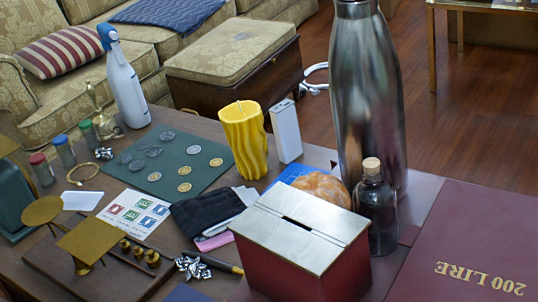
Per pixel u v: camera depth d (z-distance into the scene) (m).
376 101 0.505
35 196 0.959
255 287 0.514
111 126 1.168
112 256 0.848
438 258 0.484
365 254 0.472
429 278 0.468
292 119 0.966
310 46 3.063
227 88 2.152
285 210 0.490
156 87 2.465
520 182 1.885
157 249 0.845
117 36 1.071
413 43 2.884
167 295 0.755
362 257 0.470
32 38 2.550
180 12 2.644
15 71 1.985
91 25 2.759
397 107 0.519
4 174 0.903
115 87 1.144
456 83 2.490
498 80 2.449
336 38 0.496
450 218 0.522
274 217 0.485
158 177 1.020
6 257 0.909
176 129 1.155
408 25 3.074
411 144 2.178
